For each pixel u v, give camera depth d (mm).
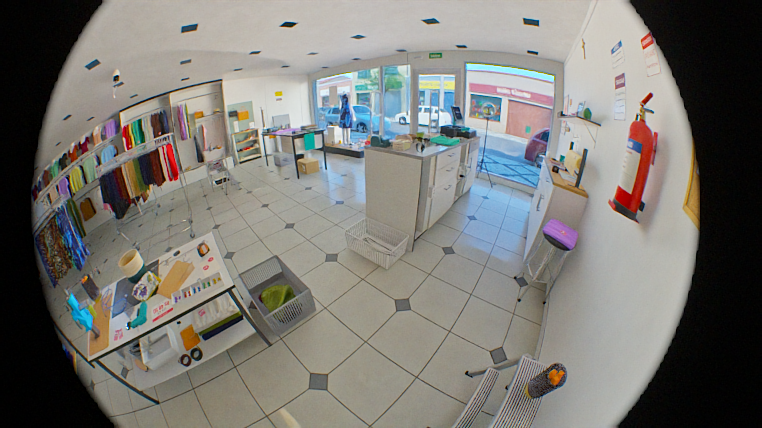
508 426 296
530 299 1233
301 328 1206
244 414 588
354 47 3257
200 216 2570
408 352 1047
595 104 776
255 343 1052
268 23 1641
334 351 1067
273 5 1238
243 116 4902
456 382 817
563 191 1082
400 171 1662
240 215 2589
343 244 2045
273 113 5702
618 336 187
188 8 666
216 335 874
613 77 380
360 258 1858
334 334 1180
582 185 1095
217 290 715
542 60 1949
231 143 5035
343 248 1989
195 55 1761
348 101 4854
